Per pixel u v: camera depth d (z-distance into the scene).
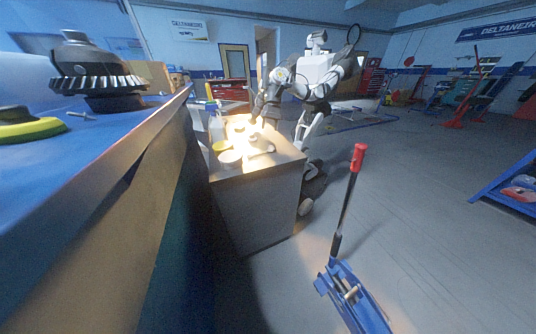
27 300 0.155
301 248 1.126
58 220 0.106
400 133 3.136
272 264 1.035
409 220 1.325
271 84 0.648
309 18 4.873
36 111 0.322
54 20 3.028
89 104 0.312
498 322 0.787
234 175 0.573
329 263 0.880
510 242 1.149
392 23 6.222
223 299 0.878
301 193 1.313
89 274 0.218
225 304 0.859
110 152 0.169
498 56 4.275
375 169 2.010
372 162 2.163
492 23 4.245
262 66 7.215
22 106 0.185
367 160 2.213
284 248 1.127
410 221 1.316
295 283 0.941
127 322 0.259
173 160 0.657
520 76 4.040
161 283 0.403
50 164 0.139
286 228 1.045
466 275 0.968
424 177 1.851
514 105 4.217
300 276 0.973
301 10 4.660
